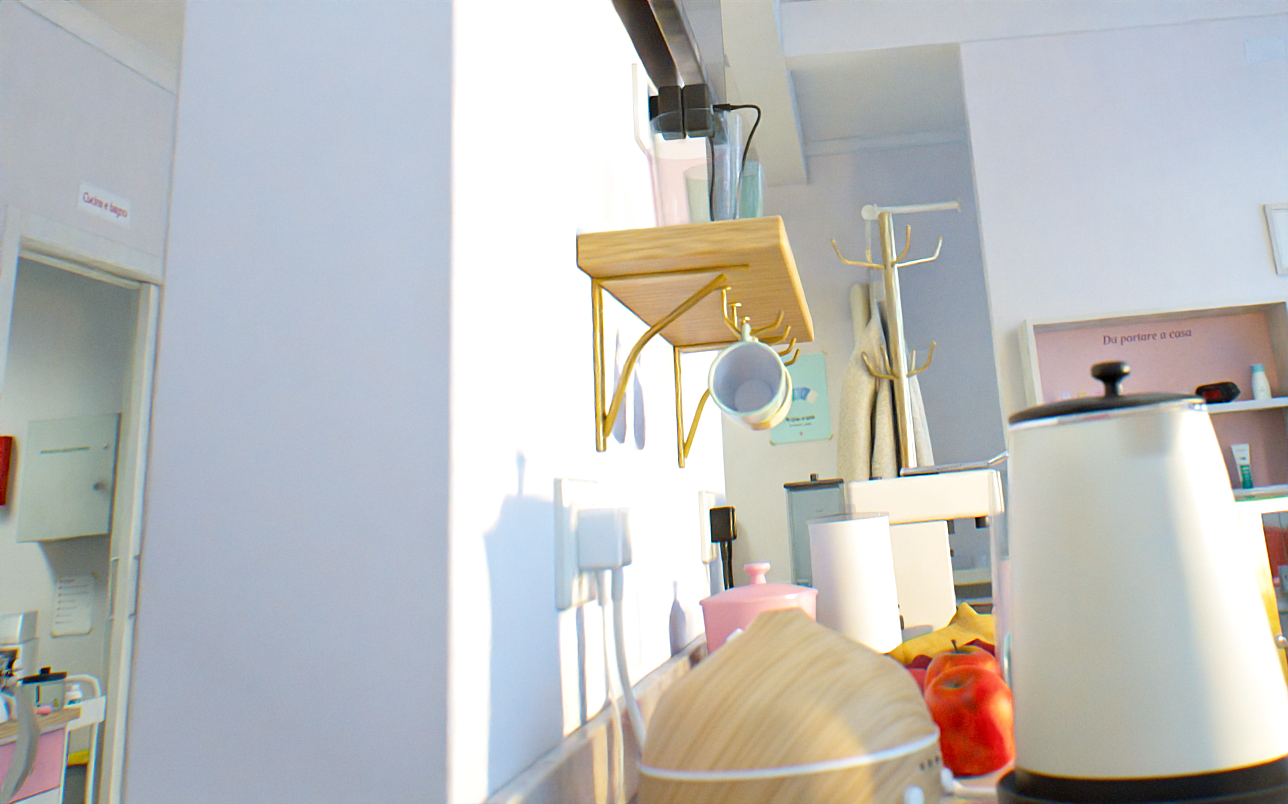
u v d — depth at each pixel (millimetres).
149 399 5282
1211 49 5323
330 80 740
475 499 700
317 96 737
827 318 7161
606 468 1065
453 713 637
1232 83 5276
